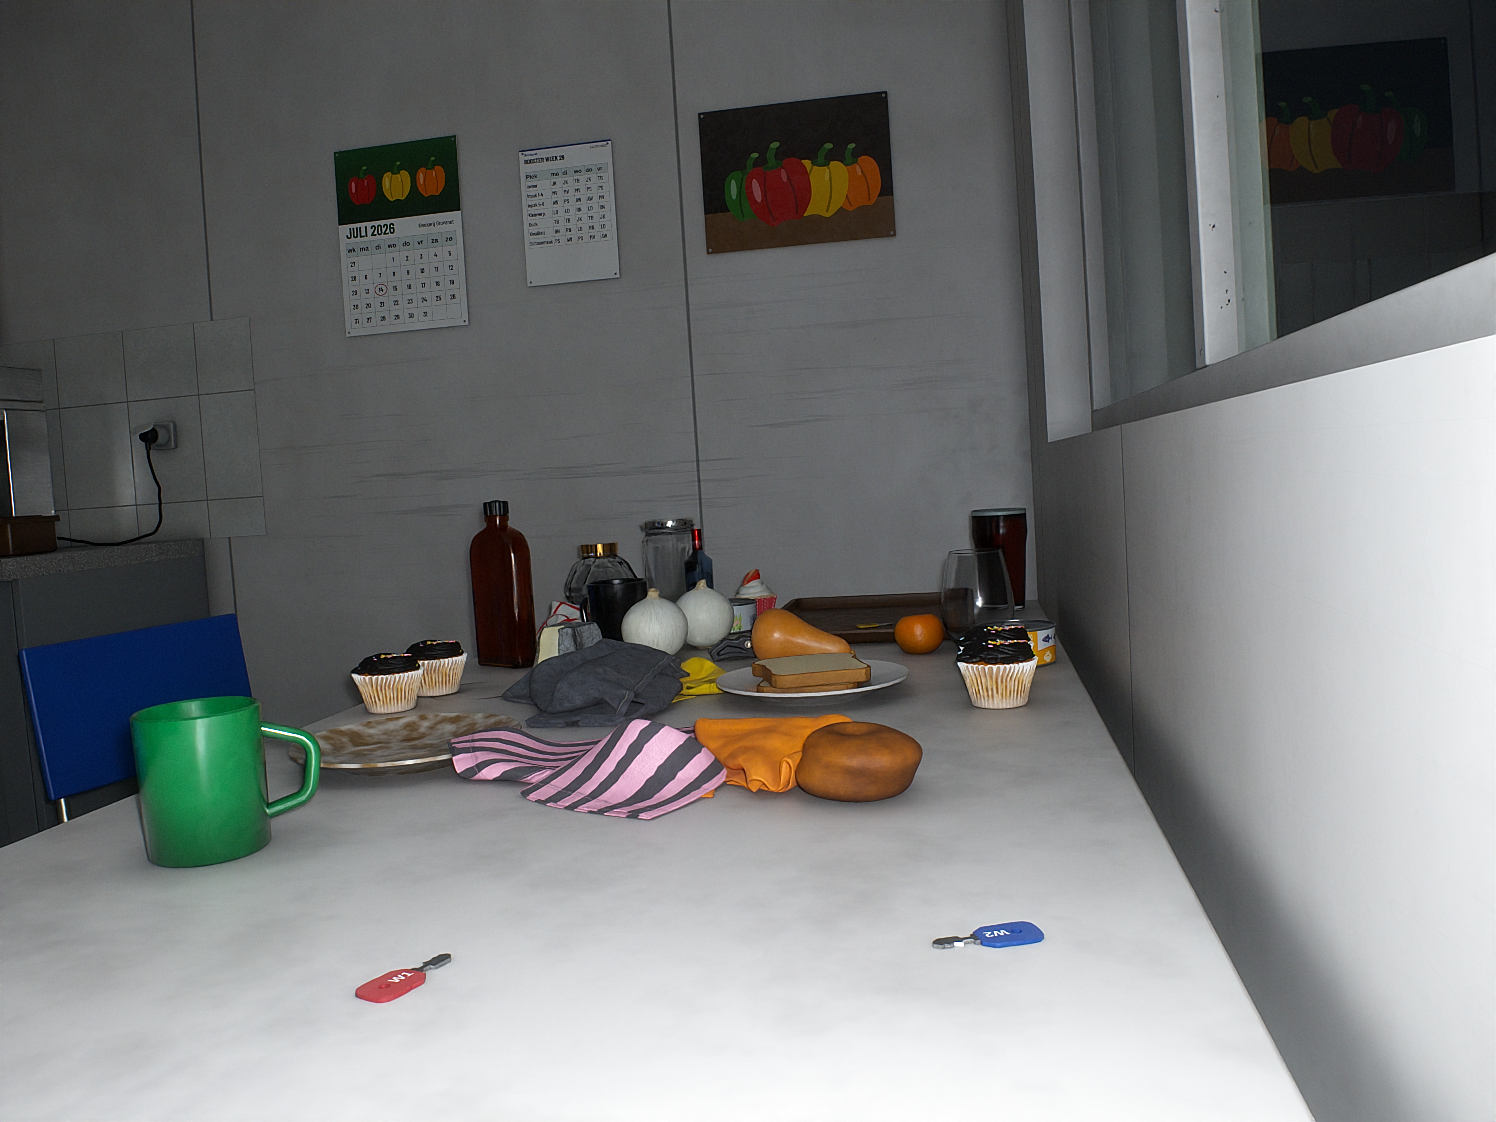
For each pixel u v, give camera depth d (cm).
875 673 122.3
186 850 72.6
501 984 53.1
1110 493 112.1
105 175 273.8
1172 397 115.0
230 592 275.6
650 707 110.6
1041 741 93.0
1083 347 188.3
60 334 279.2
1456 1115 33.5
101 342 277.1
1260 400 53.8
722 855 69.9
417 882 68.0
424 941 58.8
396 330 262.3
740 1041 46.4
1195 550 71.3
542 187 253.6
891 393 243.8
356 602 269.7
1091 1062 42.8
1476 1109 32.0
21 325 281.2
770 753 86.5
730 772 88.7
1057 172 186.9
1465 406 31.4
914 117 238.7
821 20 240.6
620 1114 41.3
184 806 72.4
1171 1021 45.4
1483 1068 31.5
